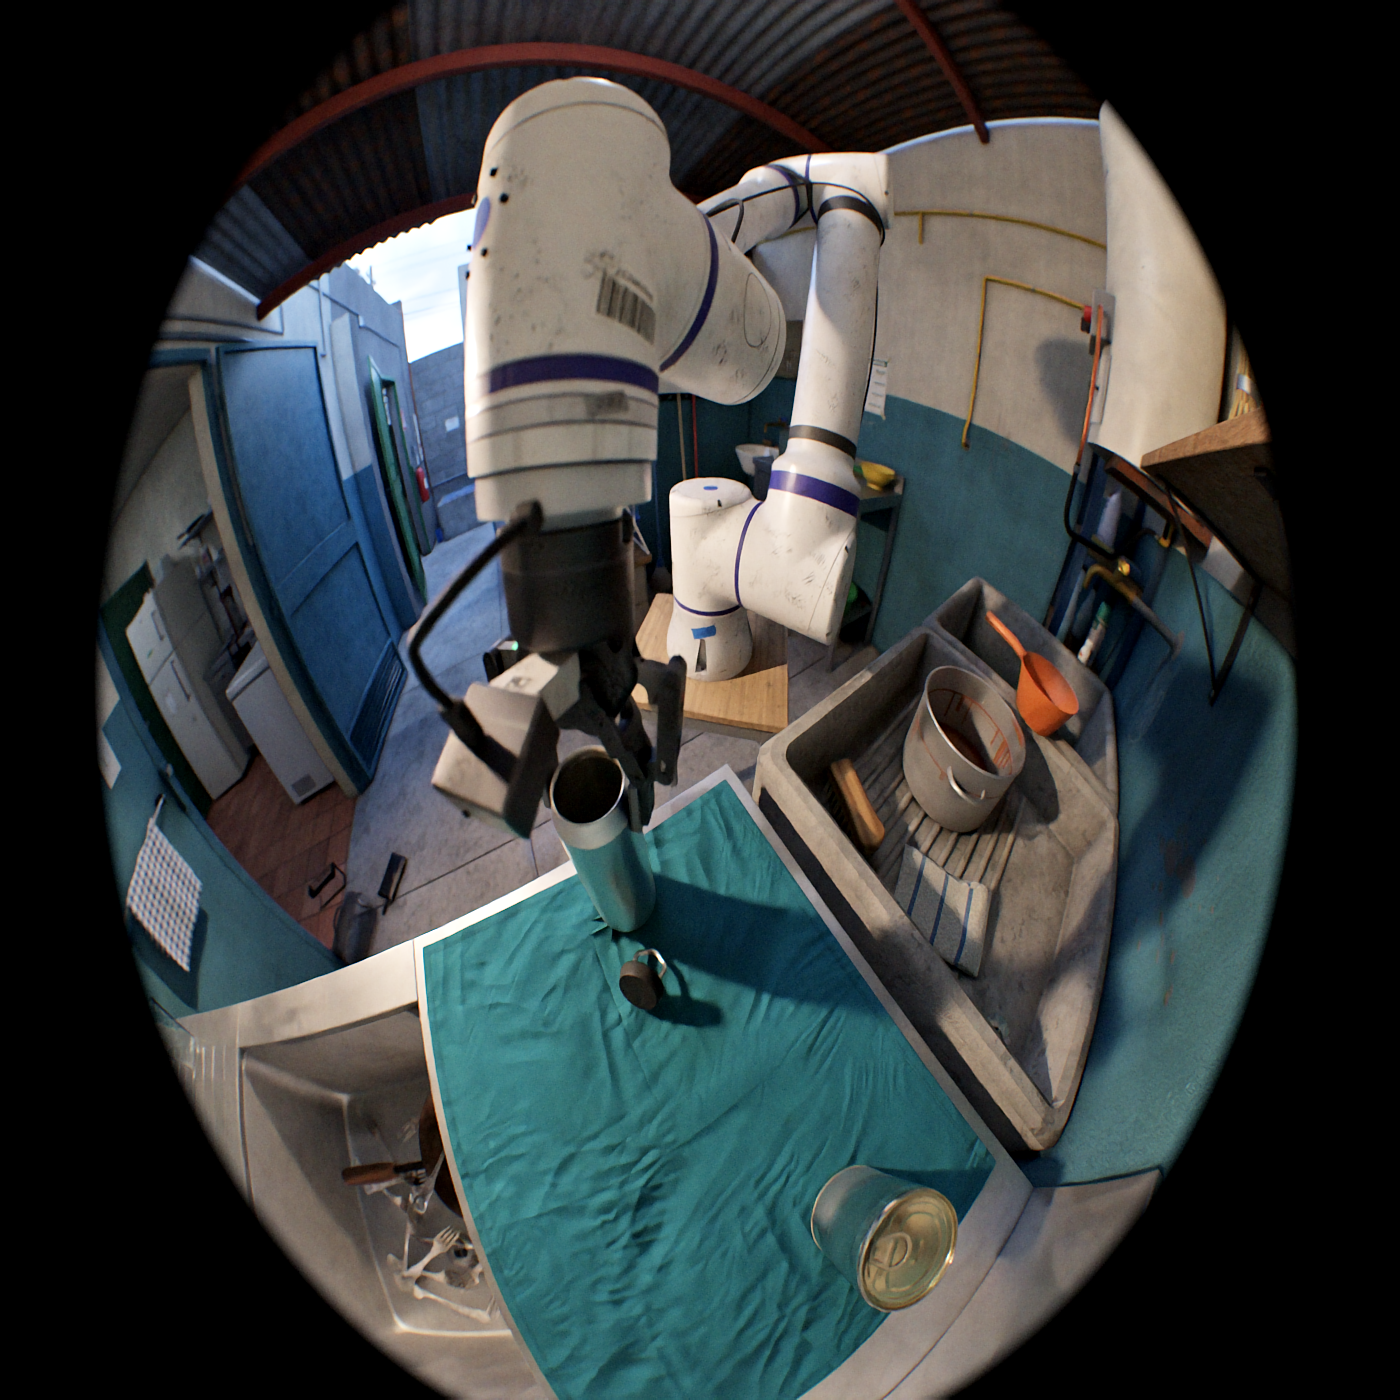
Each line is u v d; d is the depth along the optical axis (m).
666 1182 0.156
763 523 0.511
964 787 0.416
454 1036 0.209
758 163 1.040
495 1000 0.244
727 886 0.341
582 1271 0.091
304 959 0.507
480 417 0.101
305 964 0.502
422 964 0.249
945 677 0.552
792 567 0.483
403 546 2.752
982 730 0.531
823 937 0.297
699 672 0.686
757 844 0.372
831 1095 0.198
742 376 0.208
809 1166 0.158
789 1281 0.088
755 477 2.038
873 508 1.527
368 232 0.514
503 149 0.052
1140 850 0.192
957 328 0.983
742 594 0.558
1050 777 0.422
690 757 1.603
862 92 0.436
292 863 0.920
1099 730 0.474
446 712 0.099
